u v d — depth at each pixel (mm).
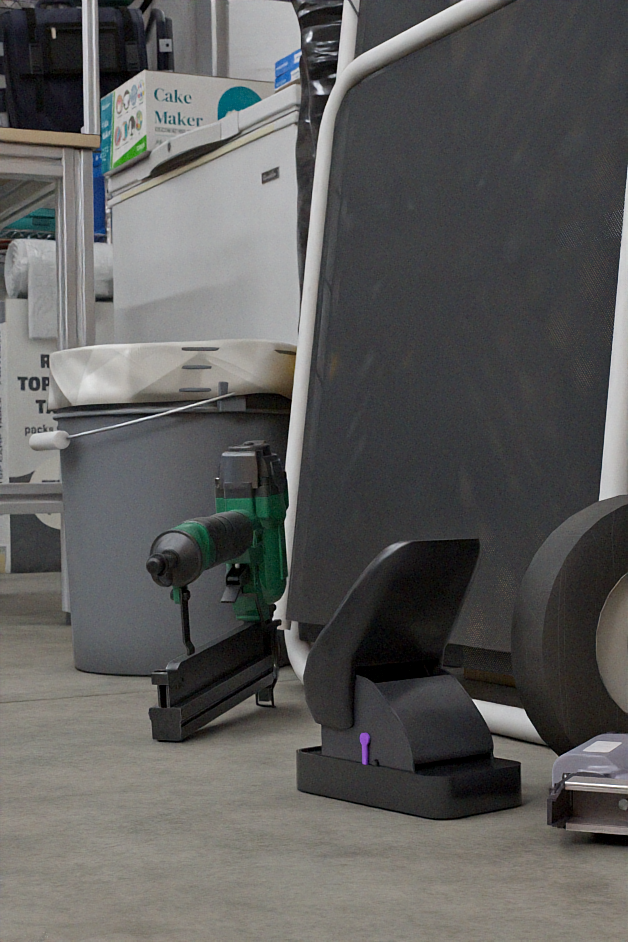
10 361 4300
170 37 4448
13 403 4302
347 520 1601
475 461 1407
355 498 1592
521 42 1413
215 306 2976
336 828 1012
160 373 1832
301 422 1720
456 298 1470
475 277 1436
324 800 1103
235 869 908
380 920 796
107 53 4368
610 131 1277
